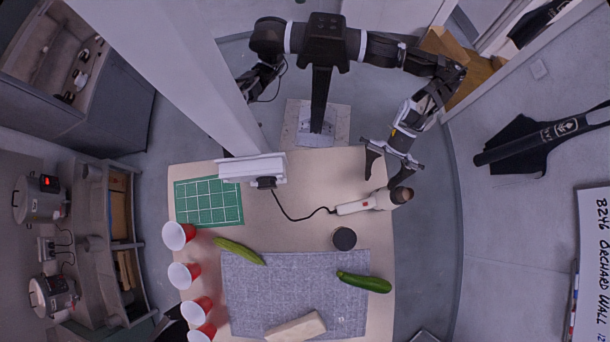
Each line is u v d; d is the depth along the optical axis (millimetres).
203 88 200
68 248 817
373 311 666
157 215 1607
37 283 482
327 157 749
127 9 72
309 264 692
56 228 848
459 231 1538
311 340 646
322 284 681
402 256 1553
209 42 182
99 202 1093
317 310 666
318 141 1190
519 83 694
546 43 412
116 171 1495
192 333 567
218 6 1353
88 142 1115
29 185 531
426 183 1637
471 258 1325
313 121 1058
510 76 751
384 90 1761
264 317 662
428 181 1640
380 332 650
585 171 361
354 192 731
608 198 260
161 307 1473
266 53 550
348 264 691
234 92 284
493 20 1317
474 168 1324
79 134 942
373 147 500
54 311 520
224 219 717
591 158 329
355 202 662
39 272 602
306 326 603
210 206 723
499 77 843
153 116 1749
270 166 483
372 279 646
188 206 723
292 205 726
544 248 583
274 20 476
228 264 692
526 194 773
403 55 472
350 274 661
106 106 1020
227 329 654
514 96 769
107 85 987
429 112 482
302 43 493
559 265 460
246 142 389
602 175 286
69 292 675
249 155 474
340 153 751
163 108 1758
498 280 943
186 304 586
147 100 1573
